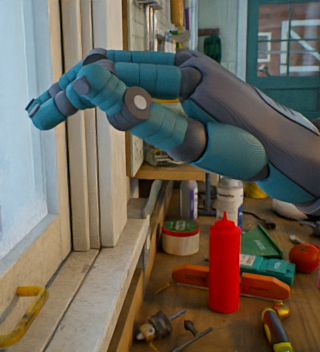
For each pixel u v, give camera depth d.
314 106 4.979
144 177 0.824
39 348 0.402
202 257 1.064
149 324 0.755
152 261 1.026
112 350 0.628
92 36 0.560
